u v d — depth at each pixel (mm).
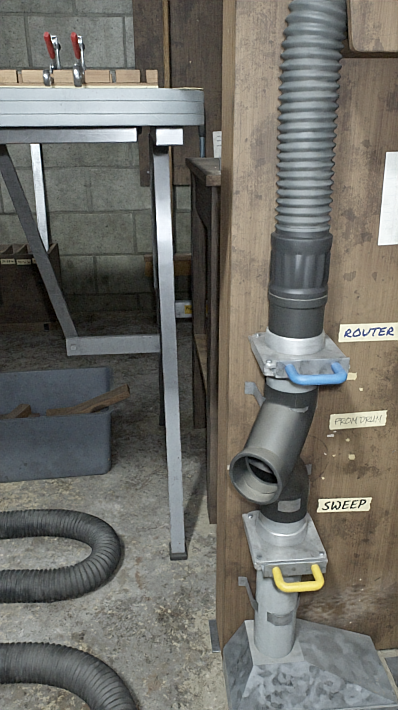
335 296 707
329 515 847
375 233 679
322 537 863
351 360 745
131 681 937
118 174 2538
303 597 910
